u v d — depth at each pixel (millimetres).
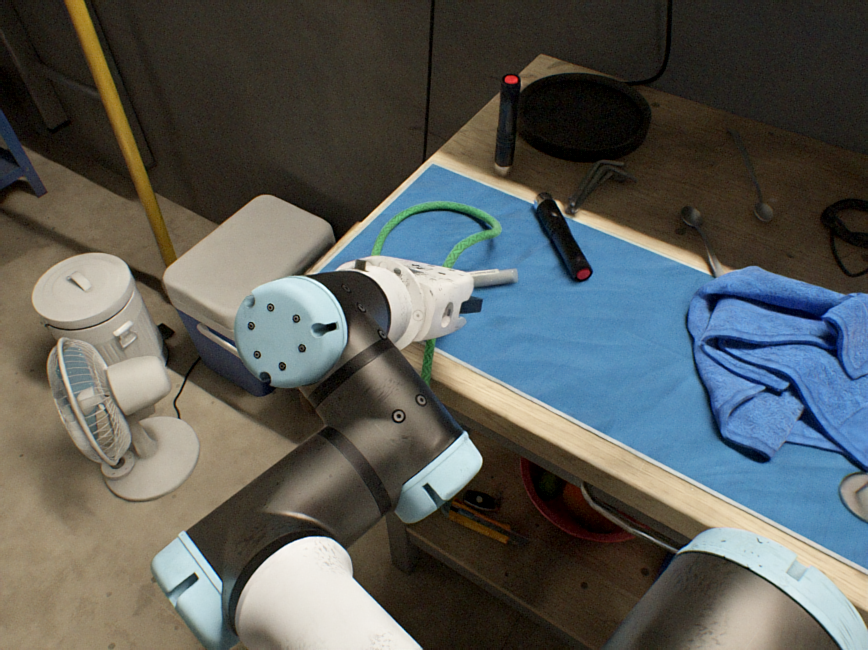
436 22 1141
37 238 2034
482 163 884
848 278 751
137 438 1467
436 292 515
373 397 390
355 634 290
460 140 916
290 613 308
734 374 652
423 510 387
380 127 1385
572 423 636
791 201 833
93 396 1250
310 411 1629
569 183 857
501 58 1116
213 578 334
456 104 1233
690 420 635
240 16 1400
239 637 326
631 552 1171
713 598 251
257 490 365
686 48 940
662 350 687
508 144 828
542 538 1187
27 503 1499
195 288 1468
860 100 863
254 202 1646
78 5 1284
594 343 694
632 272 757
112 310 1489
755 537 267
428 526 1202
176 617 1344
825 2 815
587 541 1184
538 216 816
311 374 381
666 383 662
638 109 936
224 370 1665
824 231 799
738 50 904
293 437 1599
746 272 699
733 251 779
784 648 236
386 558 1415
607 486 621
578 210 825
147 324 1621
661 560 1162
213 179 1900
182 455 1544
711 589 254
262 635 317
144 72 1738
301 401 1604
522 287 743
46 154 2293
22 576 1398
